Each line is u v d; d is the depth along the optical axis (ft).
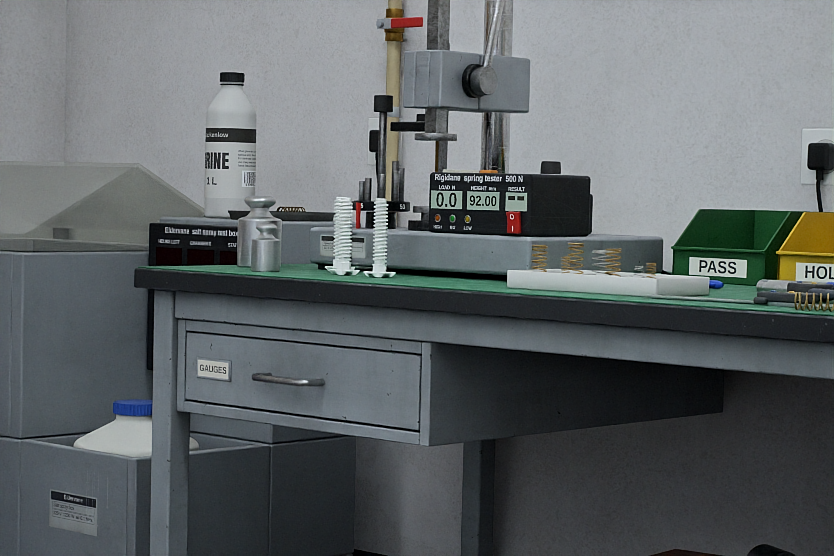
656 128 10.375
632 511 10.525
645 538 10.472
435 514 11.459
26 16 13.398
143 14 13.100
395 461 11.662
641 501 10.484
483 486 10.951
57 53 13.599
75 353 10.919
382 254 8.801
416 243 9.046
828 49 9.687
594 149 10.647
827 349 6.958
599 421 9.085
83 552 10.333
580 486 10.753
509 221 8.672
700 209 9.311
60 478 10.451
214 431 11.016
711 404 9.736
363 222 11.798
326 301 8.486
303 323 8.698
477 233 8.830
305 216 10.957
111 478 10.170
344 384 8.561
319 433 10.978
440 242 8.949
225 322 9.041
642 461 10.475
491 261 8.751
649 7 10.390
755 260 8.886
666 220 10.344
